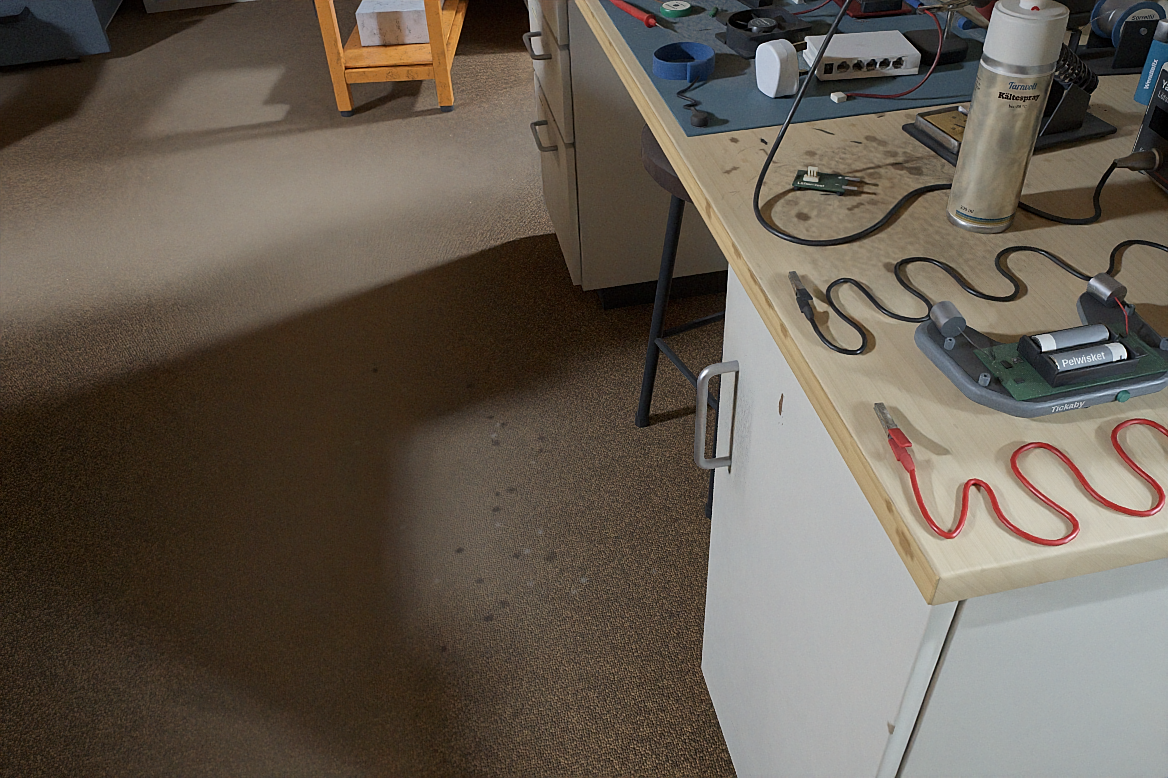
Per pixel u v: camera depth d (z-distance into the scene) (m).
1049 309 0.656
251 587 1.464
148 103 2.953
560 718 1.269
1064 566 0.503
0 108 2.992
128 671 1.356
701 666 1.226
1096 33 0.987
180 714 1.299
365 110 2.823
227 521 1.573
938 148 0.828
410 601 1.430
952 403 0.587
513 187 2.410
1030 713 0.644
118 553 1.529
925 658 0.571
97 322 2.038
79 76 3.167
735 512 0.934
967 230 0.738
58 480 1.667
